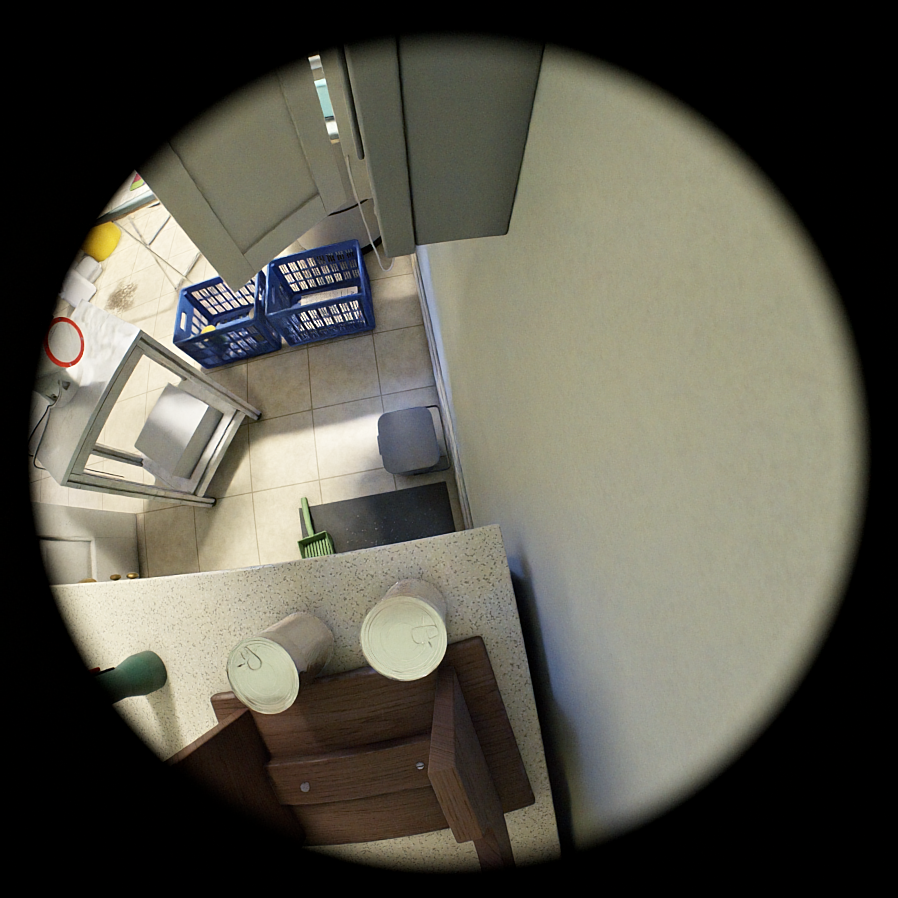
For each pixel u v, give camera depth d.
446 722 0.227
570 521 0.243
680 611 0.124
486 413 0.503
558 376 0.217
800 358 0.061
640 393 0.134
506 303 0.294
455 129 0.155
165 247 1.616
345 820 0.302
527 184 0.187
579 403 0.195
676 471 0.119
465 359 0.604
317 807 0.305
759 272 0.066
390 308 1.497
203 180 0.470
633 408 0.141
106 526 1.082
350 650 0.372
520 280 0.246
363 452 1.352
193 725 0.339
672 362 0.110
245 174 0.527
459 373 0.727
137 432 1.361
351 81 0.116
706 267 0.083
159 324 1.490
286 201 0.650
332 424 1.376
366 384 1.415
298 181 0.633
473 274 0.398
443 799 0.163
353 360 1.439
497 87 0.133
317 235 1.369
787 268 0.058
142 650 0.358
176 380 1.418
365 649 0.275
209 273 1.557
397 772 0.306
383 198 0.191
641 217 0.104
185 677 0.354
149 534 1.260
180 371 0.880
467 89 0.132
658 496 0.133
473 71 0.123
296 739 0.327
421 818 0.306
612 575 0.186
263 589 0.385
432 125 0.151
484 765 0.297
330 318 1.450
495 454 0.494
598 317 0.153
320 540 1.266
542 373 0.245
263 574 0.389
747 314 0.074
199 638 0.367
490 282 0.331
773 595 0.077
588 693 0.248
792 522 0.070
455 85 0.129
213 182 0.488
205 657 0.362
